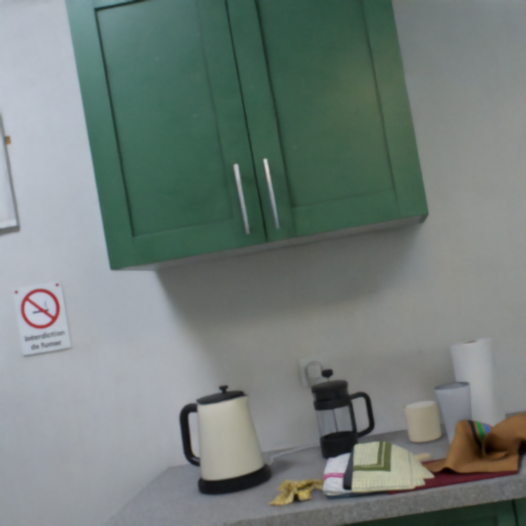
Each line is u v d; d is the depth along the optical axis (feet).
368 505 4.979
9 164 7.283
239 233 6.014
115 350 7.198
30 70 7.273
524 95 6.933
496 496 4.919
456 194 6.973
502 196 6.943
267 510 5.158
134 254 6.075
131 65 6.112
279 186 5.993
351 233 6.727
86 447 7.213
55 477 7.233
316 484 5.507
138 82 6.107
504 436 5.314
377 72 5.942
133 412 7.182
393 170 5.929
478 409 6.314
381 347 7.015
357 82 5.979
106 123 6.098
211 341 7.131
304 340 7.067
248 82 6.016
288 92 6.019
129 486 7.181
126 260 6.080
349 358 7.036
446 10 6.989
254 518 5.034
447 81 6.985
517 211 6.932
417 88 7.004
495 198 6.947
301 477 5.894
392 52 5.934
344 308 7.042
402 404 6.998
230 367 7.117
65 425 7.229
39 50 7.268
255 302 7.103
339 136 5.987
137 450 7.177
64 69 7.249
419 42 7.005
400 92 5.928
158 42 6.097
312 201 6.000
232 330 7.117
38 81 7.267
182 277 7.155
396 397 7.003
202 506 5.549
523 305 6.923
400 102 5.928
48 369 7.244
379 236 7.022
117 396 7.194
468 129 6.968
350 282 7.039
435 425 6.375
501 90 6.949
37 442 7.248
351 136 5.980
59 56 7.253
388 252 7.015
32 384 7.255
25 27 7.279
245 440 5.925
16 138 7.280
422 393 6.986
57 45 7.255
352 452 5.837
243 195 5.886
